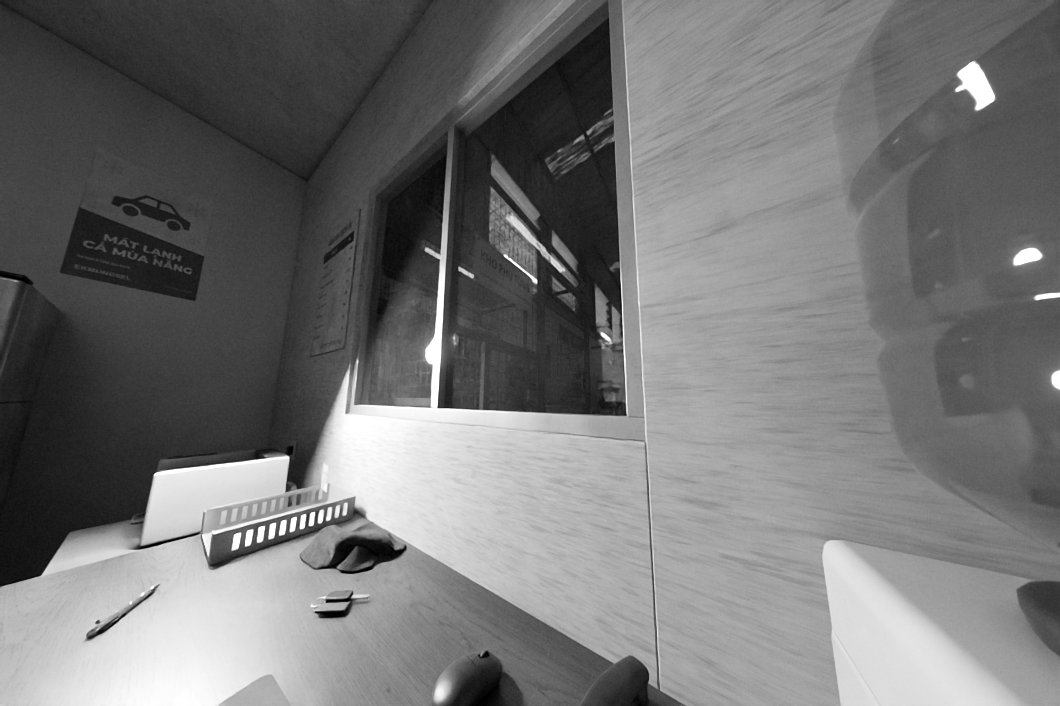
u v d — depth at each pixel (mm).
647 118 511
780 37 403
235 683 385
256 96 1536
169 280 1527
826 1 377
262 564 661
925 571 239
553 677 401
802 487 331
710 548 375
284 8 1188
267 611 515
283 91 1509
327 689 379
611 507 460
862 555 263
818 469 325
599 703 306
